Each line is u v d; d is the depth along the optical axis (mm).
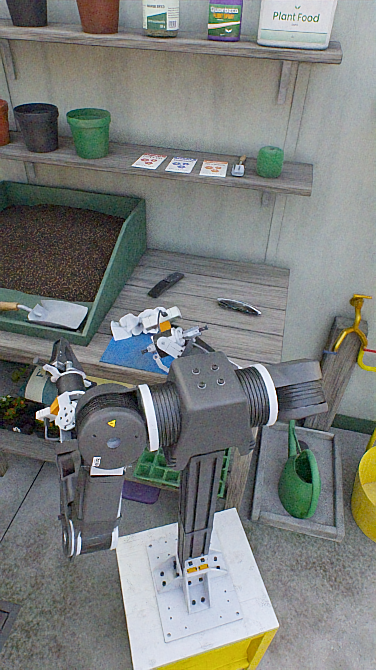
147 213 1613
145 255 1636
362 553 1672
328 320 1733
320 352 1847
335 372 1785
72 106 1426
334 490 1826
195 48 1052
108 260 1437
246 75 1256
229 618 1074
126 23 1242
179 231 1631
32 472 1887
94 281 1412
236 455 1367
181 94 1328
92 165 1305
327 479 1893
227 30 1055
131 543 1213
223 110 1329
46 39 1114
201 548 993
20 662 1383
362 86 1209
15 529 1699
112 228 1532
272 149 1232
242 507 1797
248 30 1187
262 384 677
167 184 1523
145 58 1288
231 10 1029
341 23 1132
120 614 1492
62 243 1467
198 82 1296
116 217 1596
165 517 1754
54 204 1630
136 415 627
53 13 1268
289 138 1334
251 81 1263
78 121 1241
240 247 1615
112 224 1557
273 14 989
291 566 1628
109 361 1200
